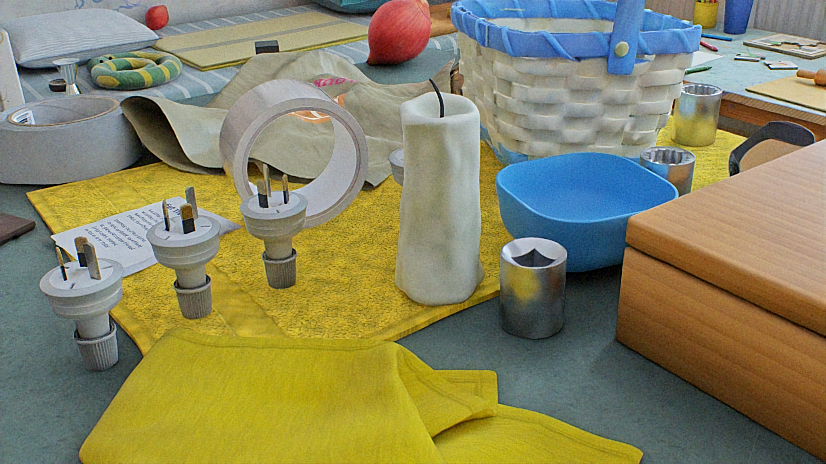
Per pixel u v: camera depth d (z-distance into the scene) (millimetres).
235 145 532
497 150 628
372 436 346
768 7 2371
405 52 938
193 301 464
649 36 547
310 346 441
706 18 2337
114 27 2253
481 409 380
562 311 455
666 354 420
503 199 516
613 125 578
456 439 371
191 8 2757
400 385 380
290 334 455
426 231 461
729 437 378
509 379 420
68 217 600
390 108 750
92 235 569
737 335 380
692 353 406
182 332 447
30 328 476
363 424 358
